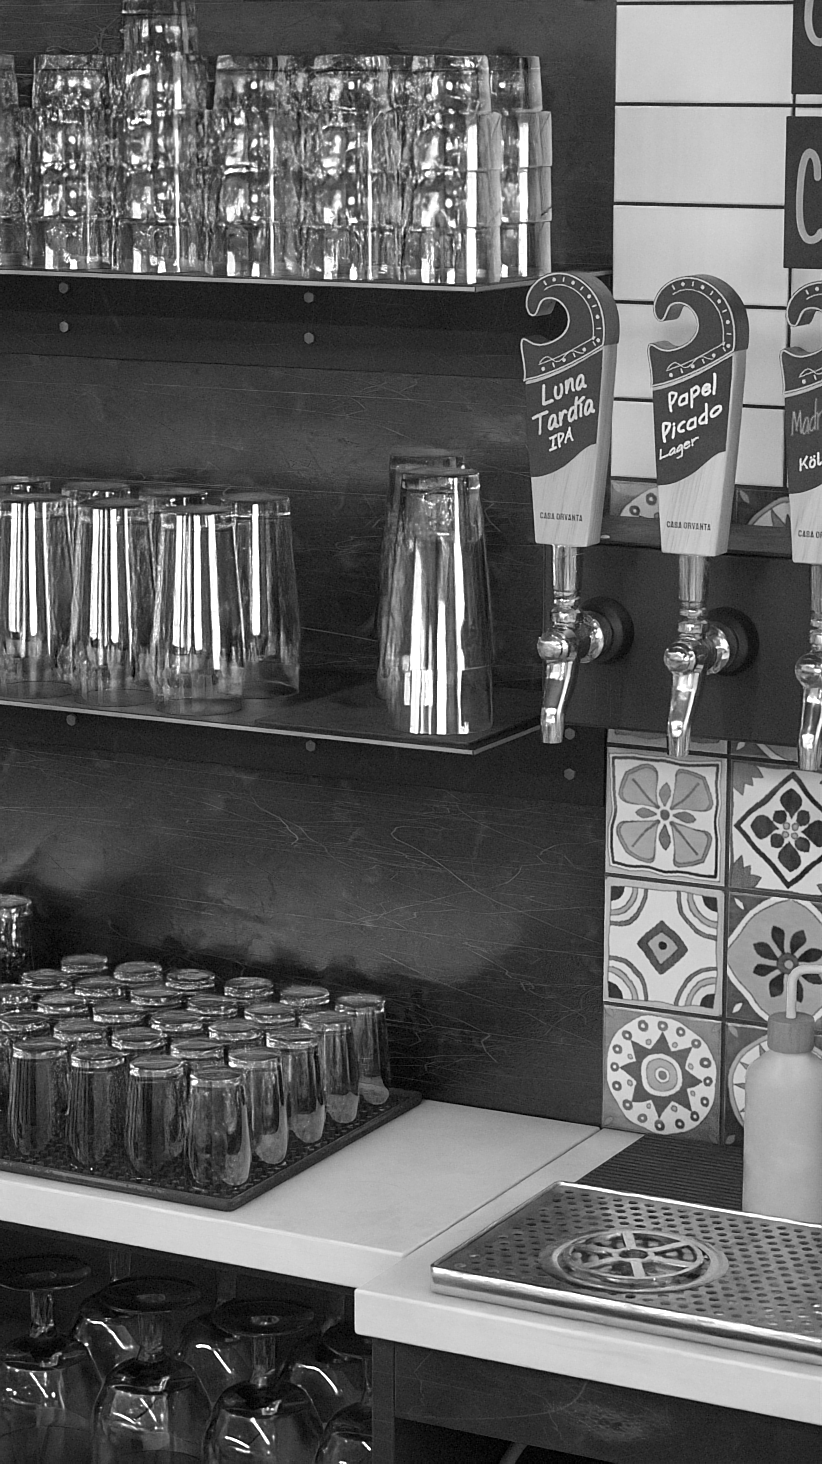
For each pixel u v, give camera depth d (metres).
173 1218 2.660
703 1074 2.813
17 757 3.092
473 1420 2.493
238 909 3.008
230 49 2.866
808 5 2.502
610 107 2.714
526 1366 2.436
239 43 2.861
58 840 3.087
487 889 2.887
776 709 2.583
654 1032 2.828
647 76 2.688
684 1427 2.412
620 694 2.642
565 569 2.560
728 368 2.468
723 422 2.477
